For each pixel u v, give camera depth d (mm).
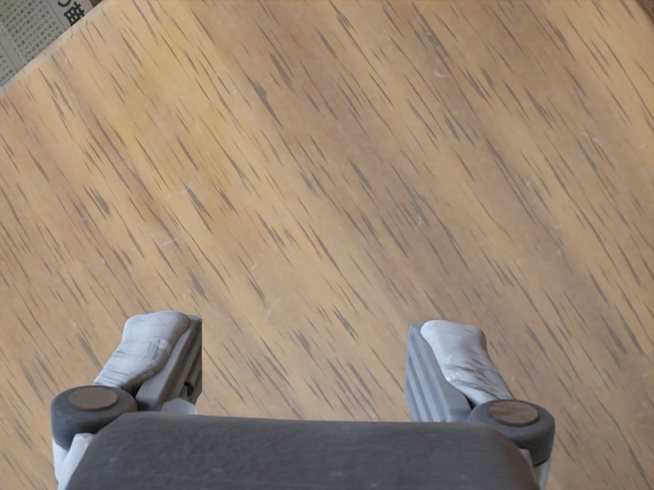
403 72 201
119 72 217
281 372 211
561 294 195
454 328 133
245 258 212
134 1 215
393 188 203
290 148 208
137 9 215
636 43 188
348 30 203
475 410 102
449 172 200
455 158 199
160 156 215
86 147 220
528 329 197
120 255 219
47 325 225
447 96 199
